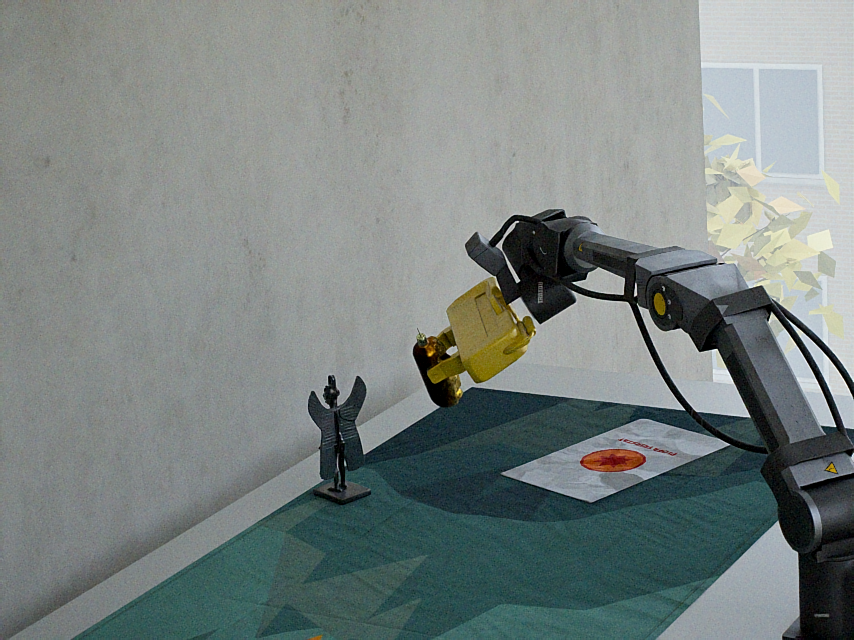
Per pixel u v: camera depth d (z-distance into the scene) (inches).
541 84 130.99
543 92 131.31
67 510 93.69
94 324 94.37
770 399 81.67
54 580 93.27
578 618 84.61
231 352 103.86
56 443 92.68
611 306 142.55
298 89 107.30
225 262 102.84
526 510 96.12
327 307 111.26
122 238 95.66
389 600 87.65
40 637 86.74
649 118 145.70
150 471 98.82
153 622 87.26
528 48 129.10
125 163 95.44
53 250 91.53
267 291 106.22
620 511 95.18
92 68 92.91
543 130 131.70
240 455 105.22
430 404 111.59
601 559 90.13
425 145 118.99
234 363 104.16
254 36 103.55
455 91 121.54
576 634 83.20
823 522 79.12
